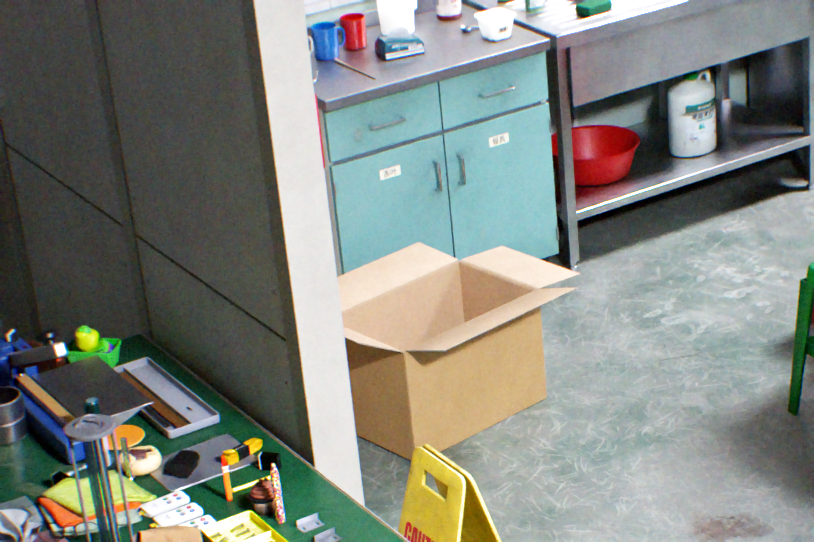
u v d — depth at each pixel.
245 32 3.980
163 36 4.327
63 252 5.298
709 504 5.621
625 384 6.255
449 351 5.876
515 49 6.503
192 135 4.363
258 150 4.109
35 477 4.370
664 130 7.491
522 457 5.913
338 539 4.068
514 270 6.190
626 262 7.016
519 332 6.048
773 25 7.055
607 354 6.435
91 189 4.980
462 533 4.865
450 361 5.890
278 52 3.972
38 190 5.311
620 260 7.034
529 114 6.646
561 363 6.403
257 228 4.232
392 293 6.127
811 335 6.451
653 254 7.057
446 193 6.579
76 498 4.219
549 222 6.840
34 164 5.280
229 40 4.062
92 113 4.815
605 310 6.706
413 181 6.496
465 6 6.909
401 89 6.329
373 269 6.229
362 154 6.388
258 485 4.157
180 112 4.378
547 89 6.649
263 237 4.220
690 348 6.431
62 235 5.263
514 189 6.717
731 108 7.637
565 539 5.517
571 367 6.375
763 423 5.988
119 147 4.729
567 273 6.165
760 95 7.719
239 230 4.312
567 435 6.006
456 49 6.532
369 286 6.136
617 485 5.742
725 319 6.589
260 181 4.147
